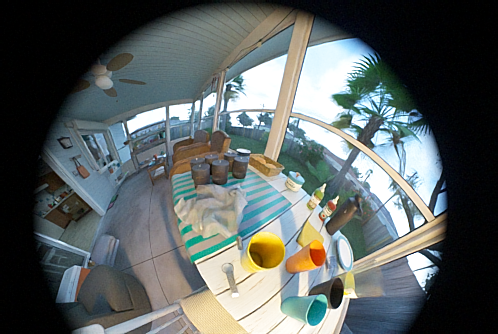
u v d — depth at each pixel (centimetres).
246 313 13.8
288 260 23.5
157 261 67.4
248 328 10.2
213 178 42.0
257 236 18.4
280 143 60.1
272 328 9.9
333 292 10.5
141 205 108.0
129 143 102.1
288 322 10.4
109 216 62.8
